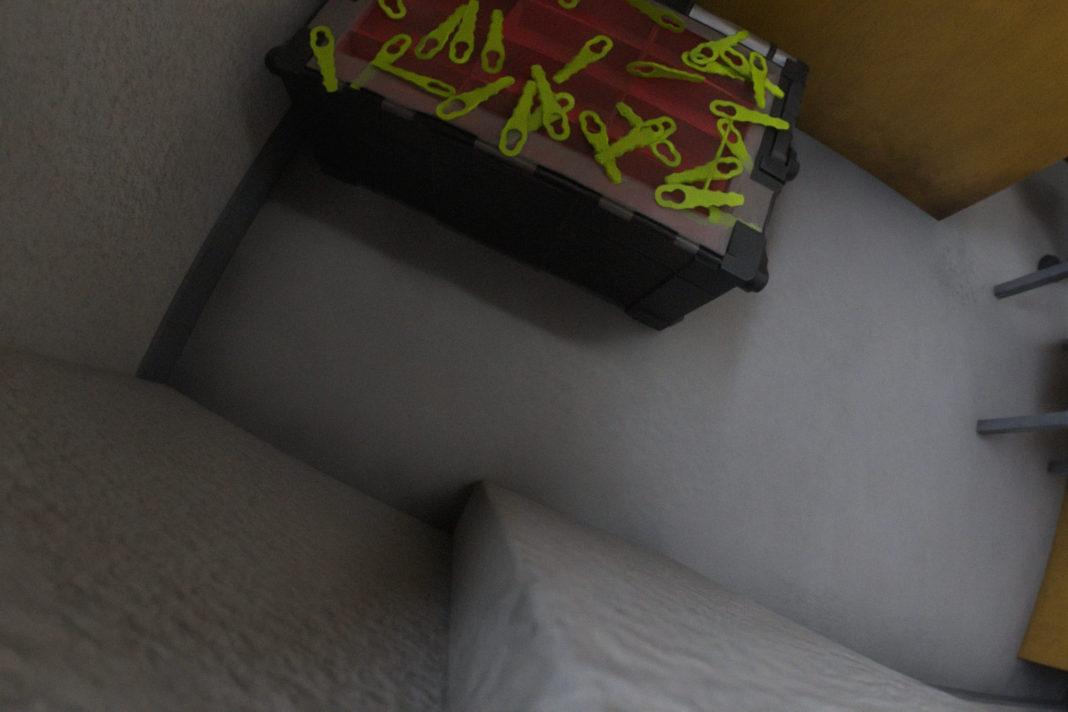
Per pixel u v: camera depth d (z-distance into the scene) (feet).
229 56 1.618
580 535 1.519
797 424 2.391
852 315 2.540
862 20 1.904
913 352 2.549
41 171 1.073
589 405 2.302
